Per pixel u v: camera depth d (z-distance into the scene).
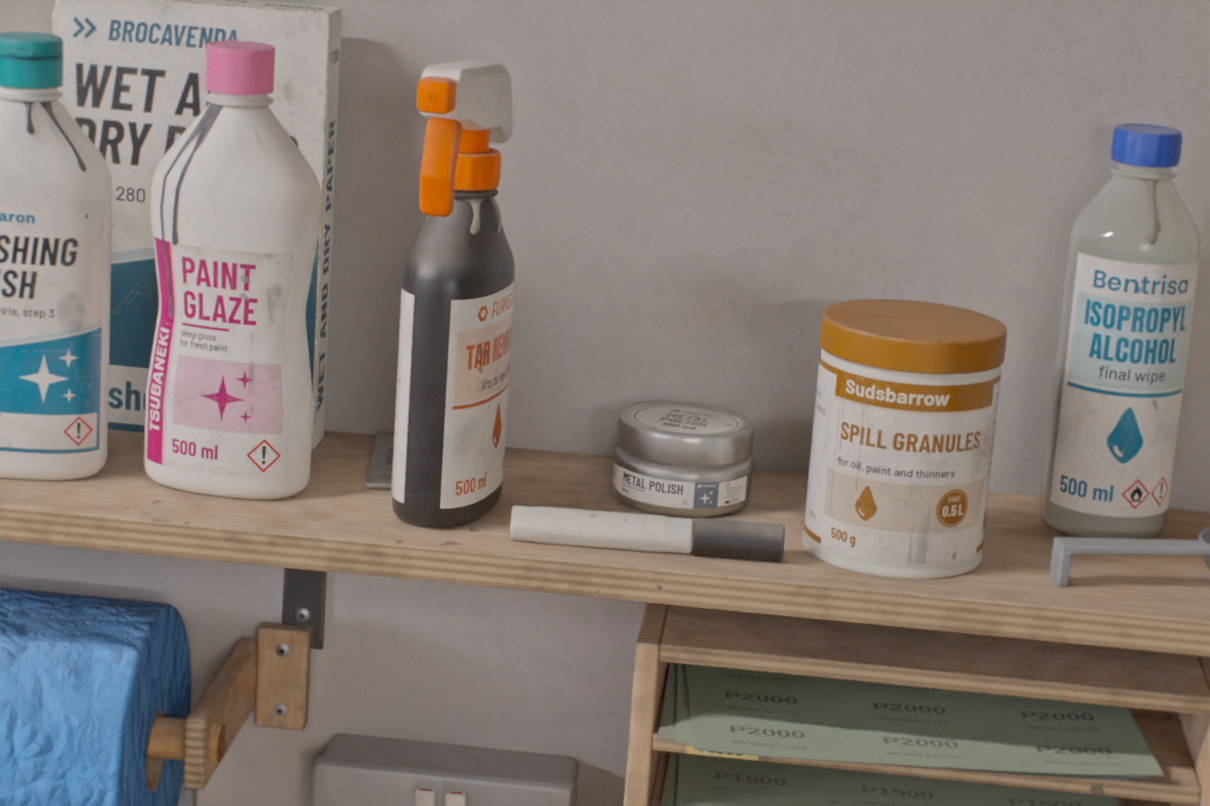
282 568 1.501
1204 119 1.387
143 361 1.433
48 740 1.340
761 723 1.336
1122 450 1.350
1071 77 1.389
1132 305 1.331
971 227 1.414
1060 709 1.383
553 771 1.488
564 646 1.495
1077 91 1.390
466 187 1.292
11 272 1.318
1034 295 1.419
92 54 1.395
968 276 1.420
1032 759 1.314
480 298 1.289
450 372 1.290
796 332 1.437
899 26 1.392
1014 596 1.274
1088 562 1.334
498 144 1.429
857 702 1.375
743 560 1.300
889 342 1.262
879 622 1.273
